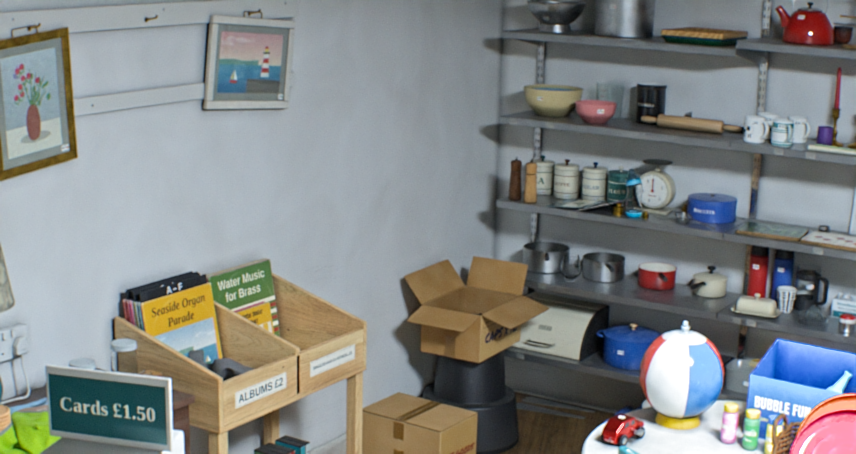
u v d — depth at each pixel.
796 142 4.885
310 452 4.903
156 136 3.963
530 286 5.438
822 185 5.060
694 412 3.440
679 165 5.371
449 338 5.157
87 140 3.718
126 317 3.911
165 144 4.003
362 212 4.981
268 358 4.075
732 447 3.349
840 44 4.810
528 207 5.374
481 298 5.465
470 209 5.682
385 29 4.929
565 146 5.636
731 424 3.356
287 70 4.414
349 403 4.368
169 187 4.048
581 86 5.542
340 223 4.868
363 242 5.017
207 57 4.078
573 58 5.537
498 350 5.244
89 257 3.795
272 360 4.068
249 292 4.358
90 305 3.826
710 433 3.446
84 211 3.751
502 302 5.418
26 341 3.553
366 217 5.009
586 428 5.555
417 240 5.349
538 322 5.550
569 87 5.512
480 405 5.221
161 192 4.020
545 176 5.559
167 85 3.970
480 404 5.232
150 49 3.881
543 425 5.579
